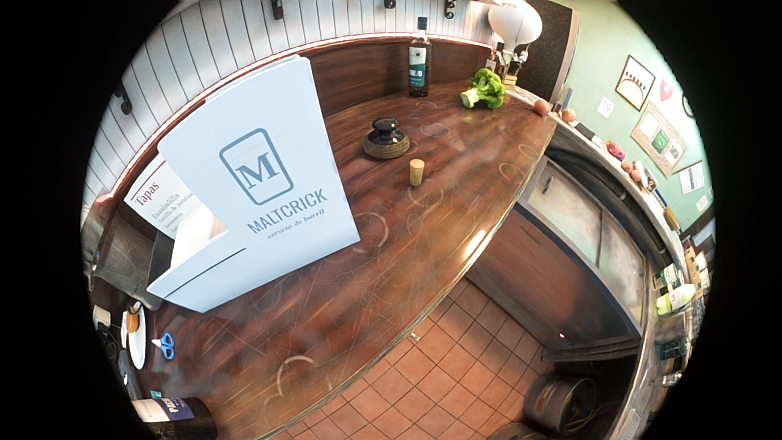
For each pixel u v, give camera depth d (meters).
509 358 0.969
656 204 0.374
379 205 0.296
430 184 0.321
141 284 0.117
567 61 0.602
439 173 0.336
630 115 0.601
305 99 0.092
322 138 0.122
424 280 0.234
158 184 0.099
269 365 0.166
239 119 0.075
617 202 0.570
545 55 0.702
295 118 0.098
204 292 0.160
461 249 0.256
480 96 0.493
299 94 0.087
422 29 0.349
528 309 0.864
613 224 0.550
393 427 0.758
